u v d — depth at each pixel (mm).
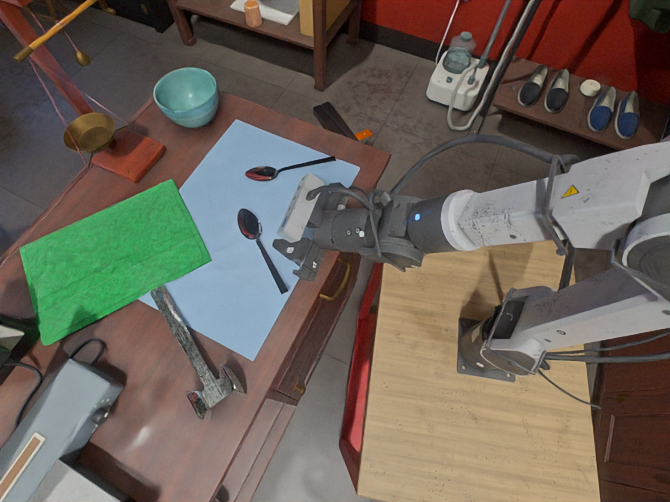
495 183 1741
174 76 736
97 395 487
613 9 1522
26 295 601
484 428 522
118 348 564
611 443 1125
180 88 760
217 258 627
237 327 578
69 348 563
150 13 2119
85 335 572
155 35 2220
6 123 1909
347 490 1202
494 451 509
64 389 490
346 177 705
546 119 1632
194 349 543
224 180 701
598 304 302
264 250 622
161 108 690
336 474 1222
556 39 1724
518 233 283
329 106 1629
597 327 313
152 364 554
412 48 2106
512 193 292
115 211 663
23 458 449
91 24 2274
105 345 566
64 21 489
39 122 1910
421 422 525
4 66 2108
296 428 1283
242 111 781
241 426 517
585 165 250
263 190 689
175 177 705
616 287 292
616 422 1143
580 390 544
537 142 1854
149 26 2260
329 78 2050
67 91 585
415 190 1722
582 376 552
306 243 497
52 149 1829
